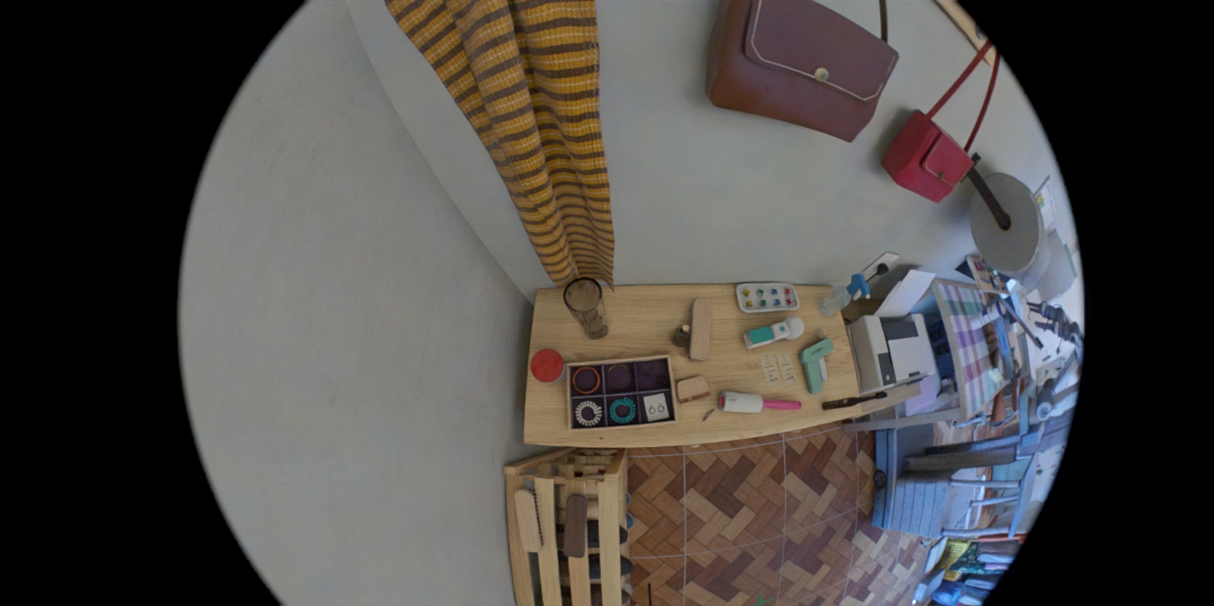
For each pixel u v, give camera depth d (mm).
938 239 440
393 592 128
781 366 651
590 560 607
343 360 192
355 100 135
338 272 186
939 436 1074
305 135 87
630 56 220
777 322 701
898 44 94
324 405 153
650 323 707
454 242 434
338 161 150
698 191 437
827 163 338
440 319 399
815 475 1138
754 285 732
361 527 144
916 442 931
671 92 267
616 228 533
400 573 162
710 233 547
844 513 1010
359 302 223
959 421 1072
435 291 385
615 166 387
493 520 462
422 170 313
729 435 590
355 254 211
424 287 356
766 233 537
